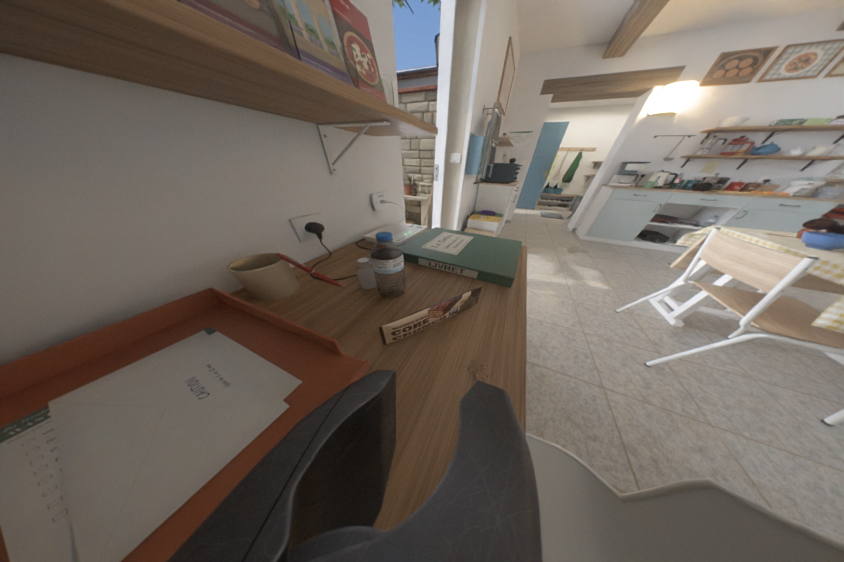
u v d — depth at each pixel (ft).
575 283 5.011
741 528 0.608
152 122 0.808
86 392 0.653
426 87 6.015
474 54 3.652
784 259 1.869
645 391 2.568
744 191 6.316
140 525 0.422
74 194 0.710
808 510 1.689
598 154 12.728
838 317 1.881
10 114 0.590
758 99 5.518
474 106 4.221
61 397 0.637
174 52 0.513
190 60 0.552
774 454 2.026
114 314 0.866
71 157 0.686
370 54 1.253
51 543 0.401
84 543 0.400
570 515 0.910
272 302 1.129
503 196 6.900
